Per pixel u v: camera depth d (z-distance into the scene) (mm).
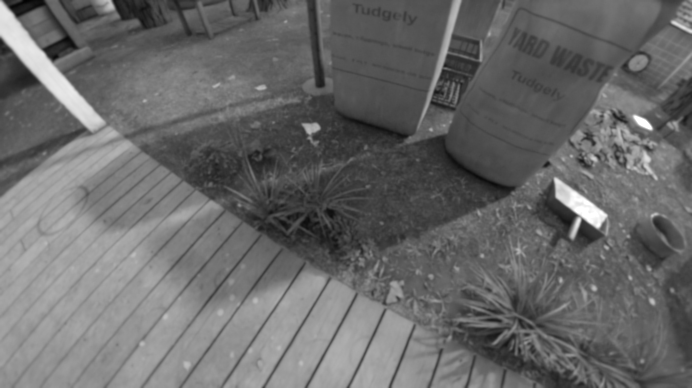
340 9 649
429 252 674
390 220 738
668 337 503
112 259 605
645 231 700
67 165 828
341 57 781
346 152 913
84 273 570
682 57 1526
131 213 705
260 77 1266
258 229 699
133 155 873
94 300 528
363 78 815
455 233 717
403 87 778
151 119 1019
